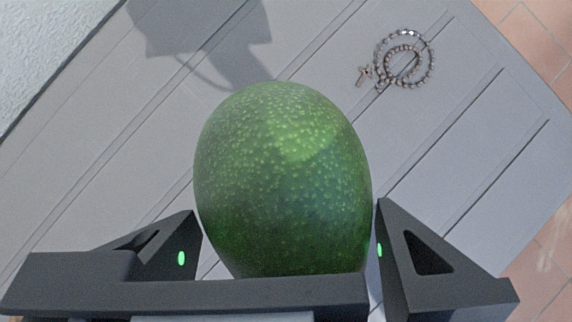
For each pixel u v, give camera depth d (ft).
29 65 1.199
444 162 1.164
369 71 1.140
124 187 1.141
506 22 3.002
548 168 1.174
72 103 1.127
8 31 1.008
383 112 1.153
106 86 1.128
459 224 1.172
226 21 1.134
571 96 3.041
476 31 1.160
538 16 3.008
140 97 1.132
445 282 0.309
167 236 0.339
